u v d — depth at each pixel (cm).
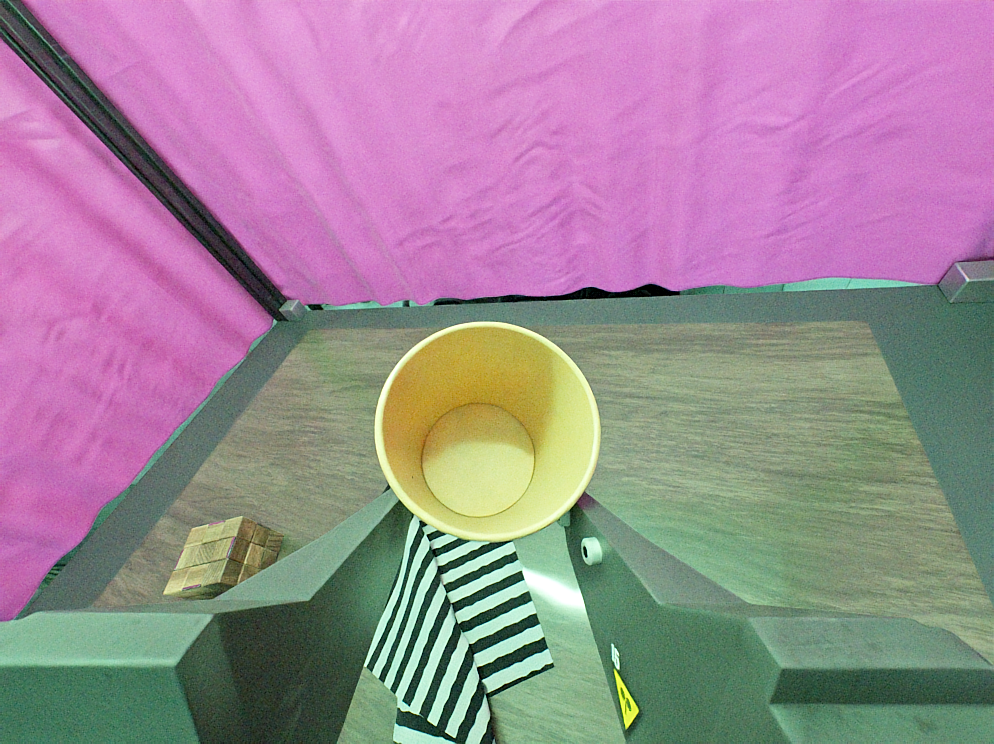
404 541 10.9
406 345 71.0
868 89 37.4
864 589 31.8
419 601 38.9
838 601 31.8
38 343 56.9
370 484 52.9
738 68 38.7
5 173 53.1
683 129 43.5
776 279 55.1
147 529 59.4
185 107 58.2
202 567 42.8
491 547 42.5
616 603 8.1
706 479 40.9
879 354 44.4
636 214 53.8
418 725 32.9
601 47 39.8
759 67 38.2
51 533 58.6
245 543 45.4
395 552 10.2
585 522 9.7
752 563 35.0
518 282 68.9
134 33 51.6
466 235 64.0
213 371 80.6
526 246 61.5
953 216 42.7
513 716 32.8
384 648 38.7
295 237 74.5
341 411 64.2
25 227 55.7
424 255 70.2
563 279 65.4
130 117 62.7
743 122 42.0
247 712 5.1
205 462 65.6
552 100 45.8
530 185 53.6
